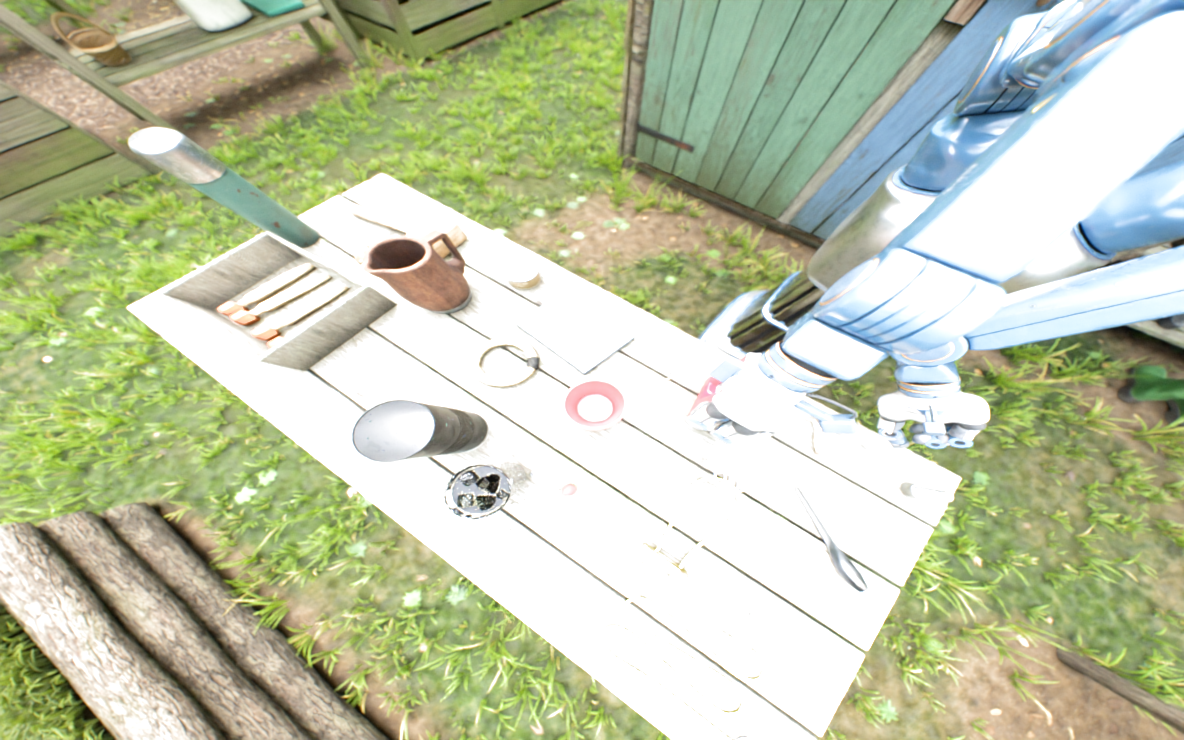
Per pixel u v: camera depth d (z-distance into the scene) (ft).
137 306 2.162
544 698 3.068
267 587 3.514
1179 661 3.405
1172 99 0.504
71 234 5.233
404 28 6.680
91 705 2.343
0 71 6.918
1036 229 0.547
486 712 3.153
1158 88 0.508
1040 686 3.307
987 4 2.515
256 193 1.960
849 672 1.494
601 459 1.838
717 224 5.650
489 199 5.782
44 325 4.616
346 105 6.731
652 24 3.818
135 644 2.644
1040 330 1.017
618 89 7.117
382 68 7.247
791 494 1.786
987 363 4.703
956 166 1.554
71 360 4.474
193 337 2.082
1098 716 3.226
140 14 7.946
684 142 4.906
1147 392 4.305
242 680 2.807
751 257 5.378
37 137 4.818
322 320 1.850
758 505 1.761
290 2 6.076
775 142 4.209
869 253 1.971
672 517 1.717
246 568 3.577
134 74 5.276
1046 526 3.883
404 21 6.603
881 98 3.350
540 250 5.359
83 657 2.456
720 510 1.748
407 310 2.186
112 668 2.462
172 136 1.590
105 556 3.050
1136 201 1.400
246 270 2.117
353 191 2.602
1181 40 0.499
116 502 3.803
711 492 1.782
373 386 1.978
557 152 6.221
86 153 5.212
